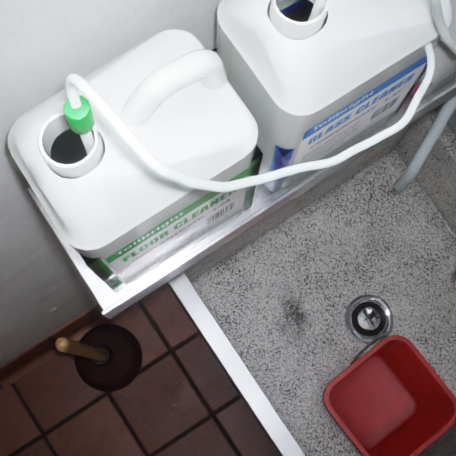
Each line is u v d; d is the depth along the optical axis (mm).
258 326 1551
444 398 1370
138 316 1593
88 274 705
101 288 702
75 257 708
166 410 1555
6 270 915
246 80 561
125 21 551
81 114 403
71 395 1556
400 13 519
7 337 1247
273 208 708
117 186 479
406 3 522
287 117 536
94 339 1502
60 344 1065
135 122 482
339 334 1552
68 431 1540
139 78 500
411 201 1615
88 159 458
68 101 404
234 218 704
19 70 521
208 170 509
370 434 1507
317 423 1513
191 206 553
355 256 1586
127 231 507
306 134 570
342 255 1586
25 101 567
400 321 1560
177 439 1545
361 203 1611
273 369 1533
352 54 511
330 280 1574
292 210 1545
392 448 1419
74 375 1564
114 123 366
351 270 1580
